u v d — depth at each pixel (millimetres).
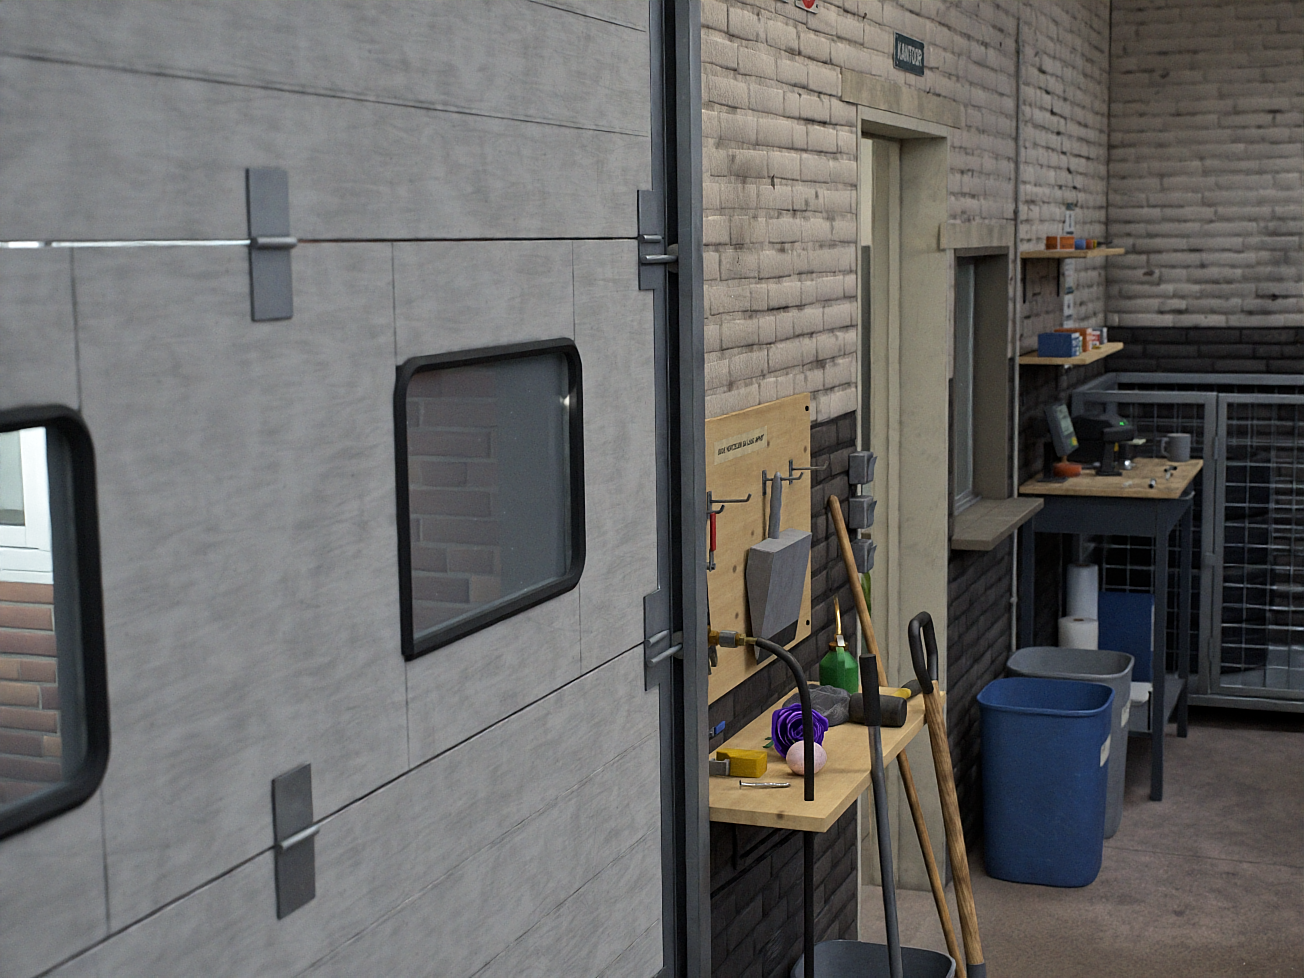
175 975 1746
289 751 1917
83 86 1579
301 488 1922
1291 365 7670
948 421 5109
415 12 2111
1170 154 7739
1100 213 7695
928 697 3576
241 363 1813
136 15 1643
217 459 1781
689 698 2950
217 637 1791
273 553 1877
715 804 3031
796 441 3711
